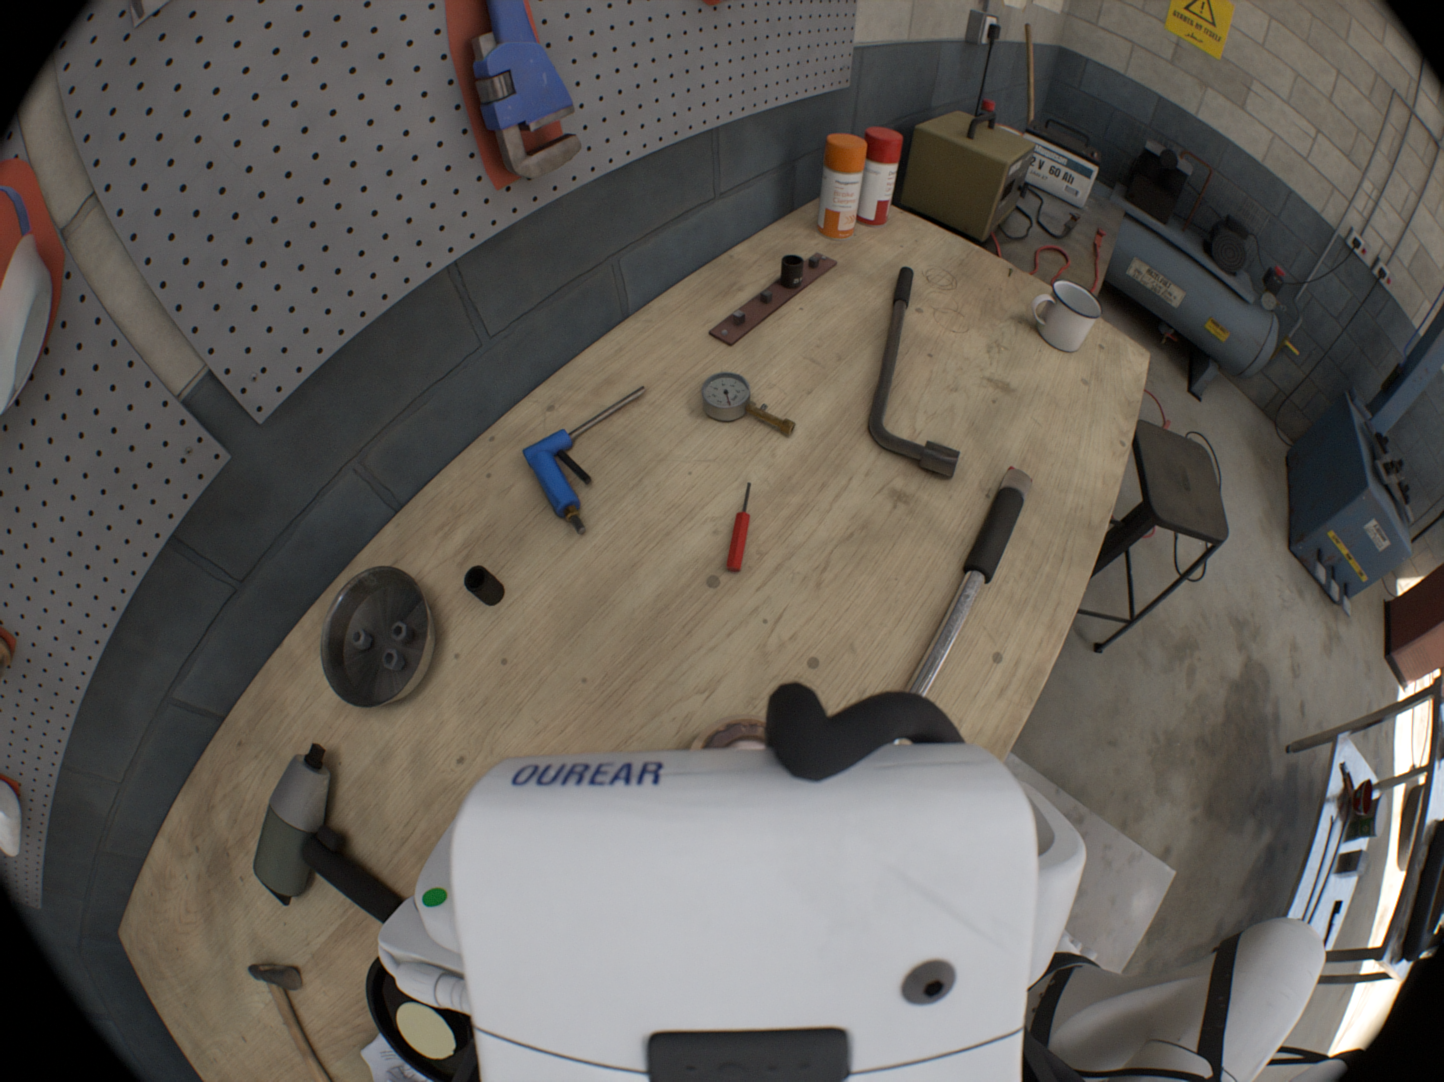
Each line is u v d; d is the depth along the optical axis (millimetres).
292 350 310
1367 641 1145
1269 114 847
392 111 257
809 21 503
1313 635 1229
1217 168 1290
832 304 695
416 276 378
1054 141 1032
